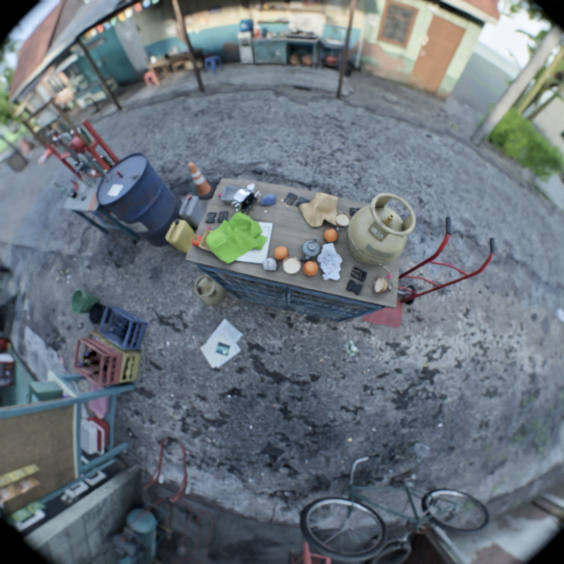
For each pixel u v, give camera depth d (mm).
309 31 2487
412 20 1704
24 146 3519
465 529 424
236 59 3601
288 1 1934
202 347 1720
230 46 3189
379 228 665
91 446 947
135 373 1587
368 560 806
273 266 879
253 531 1121
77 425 812
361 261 917
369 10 1807
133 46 2644
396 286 887
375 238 723
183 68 3779
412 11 1509
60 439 611
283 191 1034
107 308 1559
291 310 1730
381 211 746
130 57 2984
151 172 1350
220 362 1684
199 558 898
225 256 902
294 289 946
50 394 709
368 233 734
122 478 1023
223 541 1044
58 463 520
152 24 2143
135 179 1235
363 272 900
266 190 1037
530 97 1502
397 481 1251
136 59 3117
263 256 921
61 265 1979
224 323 1781
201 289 1644
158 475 1256
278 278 902
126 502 922
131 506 968
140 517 806
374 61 3032
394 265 916
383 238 694
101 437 1096
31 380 1443
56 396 756
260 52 3088
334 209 995
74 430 753
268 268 878
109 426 1233
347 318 1429
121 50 2670
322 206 949
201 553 938
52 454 504
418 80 3101
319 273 907
